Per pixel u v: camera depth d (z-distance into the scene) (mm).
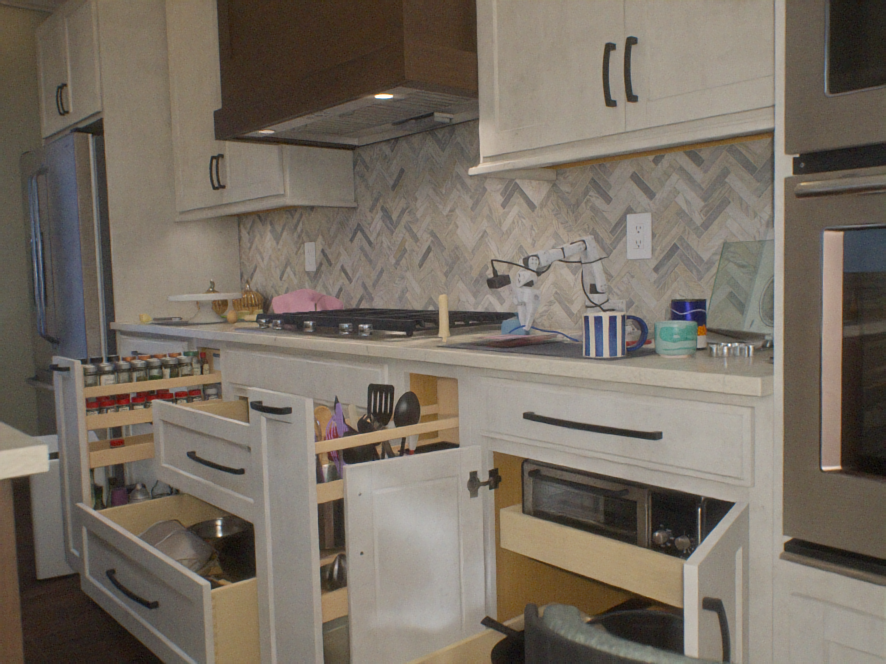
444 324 2150
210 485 2393
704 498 1538
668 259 2192
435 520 1826
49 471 3015
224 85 2870
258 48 2670
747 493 1406
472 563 1881
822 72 1211
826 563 1257
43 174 3962
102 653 2429
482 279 2746
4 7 4523
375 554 1758
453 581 1859
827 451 1249
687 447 1465
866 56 1183
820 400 1247
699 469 1450
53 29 4080
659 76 1816
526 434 1768
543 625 737
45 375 4196
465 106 2624
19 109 4593
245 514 2233
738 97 1669
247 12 2725
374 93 2232
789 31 1244
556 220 2480
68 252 3757
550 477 1760
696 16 1737
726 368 1462
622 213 2295
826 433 1248
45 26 4147
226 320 3497
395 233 3091
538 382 1745
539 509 1897
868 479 1202
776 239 1334
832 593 1306
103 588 2422
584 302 2421
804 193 1171
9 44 4547
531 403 1750
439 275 2914
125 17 3664
